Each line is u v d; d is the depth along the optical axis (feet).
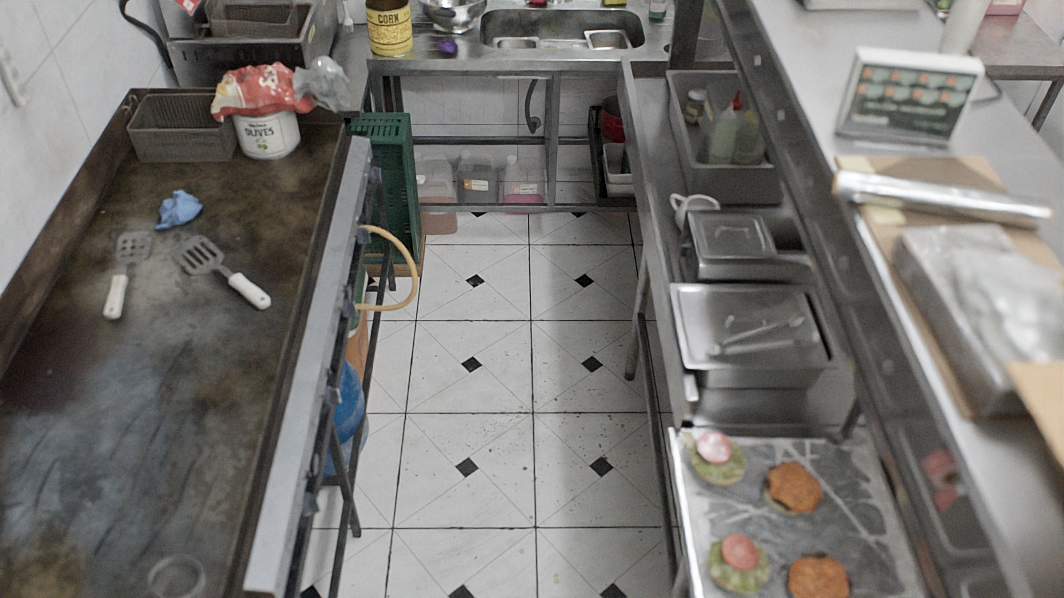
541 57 9.723
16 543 5.111
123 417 5.818
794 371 6.103
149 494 5.378
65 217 6.977
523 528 8.516
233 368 6.155
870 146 4.843
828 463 5.795
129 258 6.968
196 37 8.780
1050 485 3.195
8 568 4.992
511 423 9.469
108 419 5.803
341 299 7.217
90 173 7.396
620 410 9.623
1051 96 10.149
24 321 6.380
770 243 6.697
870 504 5.558
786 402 6.182
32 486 5.405
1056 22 11.348
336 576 7.354
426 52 9.773
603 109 11.578
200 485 5.433
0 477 5.449
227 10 9.448
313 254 7.218
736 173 7.587
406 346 10.290
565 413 9.582
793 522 5.455
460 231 11.882
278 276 6.873
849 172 4.354
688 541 5.355
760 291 6.569
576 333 10.487
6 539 5.129
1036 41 10.222
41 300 6.616
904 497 4.207
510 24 10.756
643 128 8.282
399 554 8.290
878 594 5.106
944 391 3.527
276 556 5.276
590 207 11.295
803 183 6.030
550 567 8.213
